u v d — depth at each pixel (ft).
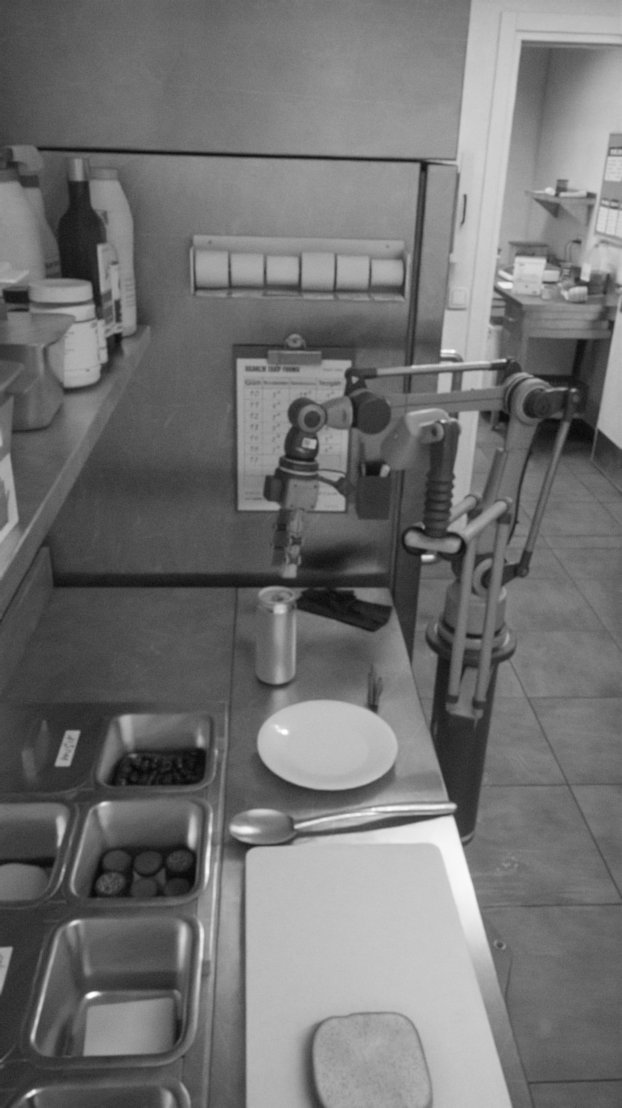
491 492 4.902
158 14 4.470
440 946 3.212
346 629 5.365
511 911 7.138
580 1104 5.719
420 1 4.507
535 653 10.763
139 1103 2.537
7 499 2.345
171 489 5.601
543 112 21.976
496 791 8.454
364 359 5.302
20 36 4.479
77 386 3.676
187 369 5.271
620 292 15.411
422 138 4.787
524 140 22.291
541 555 13.334
